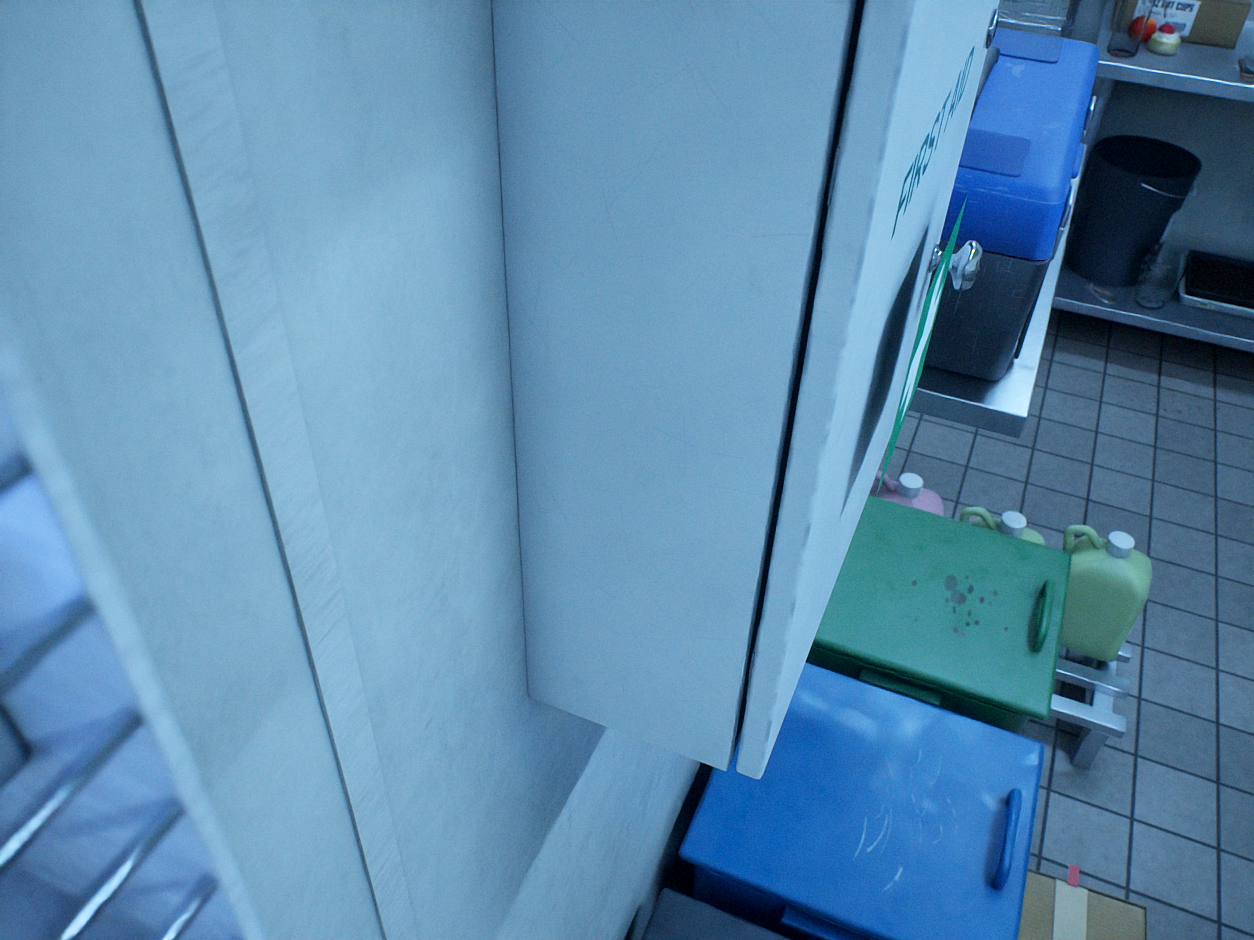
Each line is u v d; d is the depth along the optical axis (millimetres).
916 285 655
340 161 323
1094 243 3177
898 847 1297
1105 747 2182
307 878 438
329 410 356
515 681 616
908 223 498
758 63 354
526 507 538
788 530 477
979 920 1229
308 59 297
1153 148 3193
